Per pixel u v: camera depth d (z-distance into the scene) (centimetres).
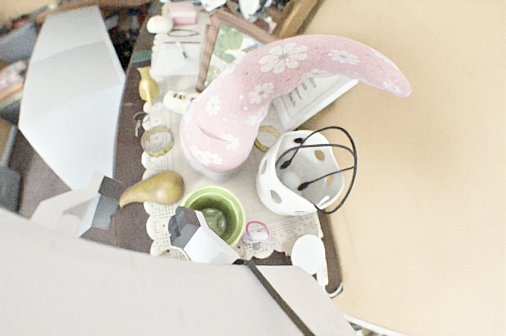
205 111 19.0
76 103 29.4
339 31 24.4
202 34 46.4
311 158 32.1
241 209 24.1
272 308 5.1
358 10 18.1
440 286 14.4
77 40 33.2
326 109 35.2
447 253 14.1
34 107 21.1
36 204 69.4
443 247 14.9
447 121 12.7
